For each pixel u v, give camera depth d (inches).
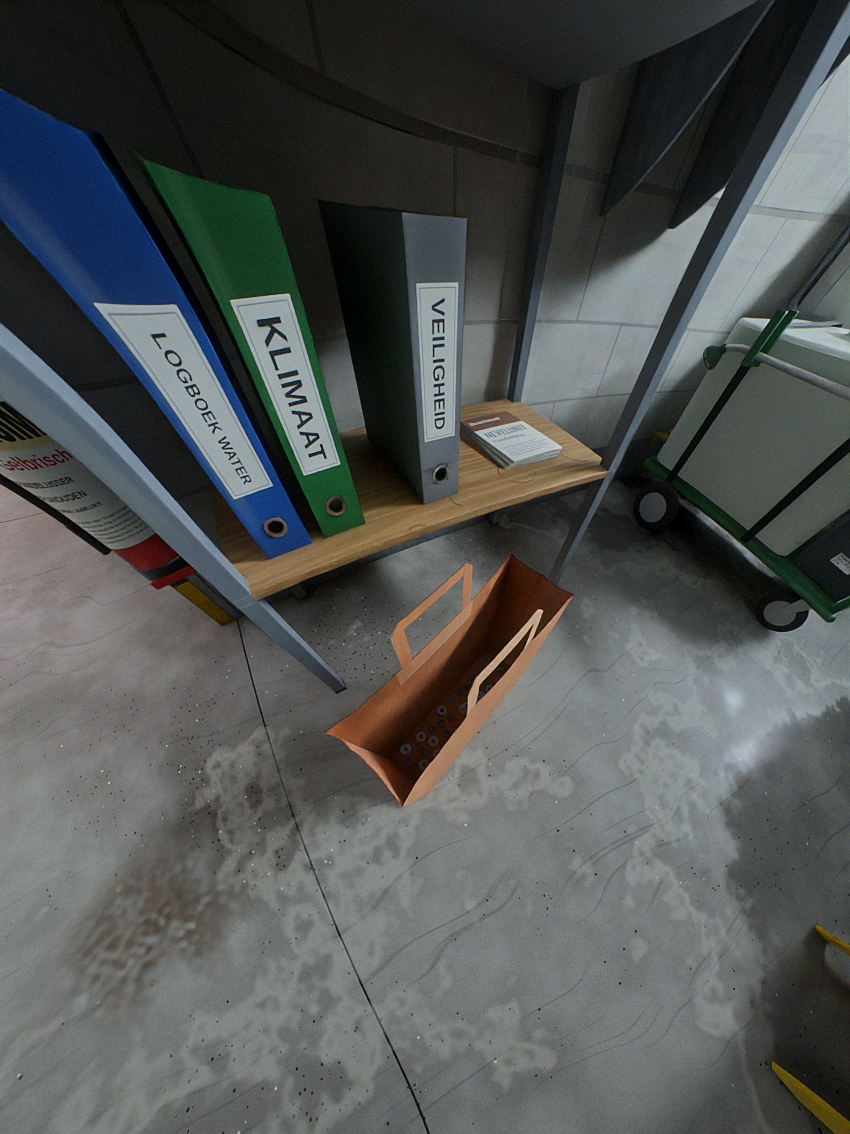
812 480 25.58
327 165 11.96
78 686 28.20
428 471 17.01
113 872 21.19
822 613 30.26
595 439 40.11
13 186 5.48
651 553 43.26
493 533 42.44
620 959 21.53
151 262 6.29
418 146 12.72
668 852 25.42
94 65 9.70
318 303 15.55
